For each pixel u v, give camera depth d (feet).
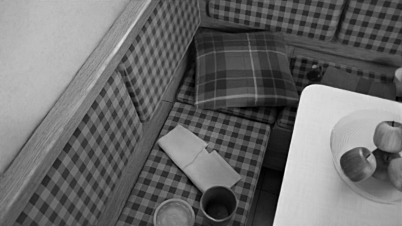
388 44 4.622
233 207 3.521
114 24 3.322
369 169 2.602
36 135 2.585
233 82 4.307
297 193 2.801
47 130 2.610
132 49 3.521
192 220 3.572
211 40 4.775
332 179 2.867
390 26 4.467
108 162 3.421
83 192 3.117
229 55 4.543
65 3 2.633
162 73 4.233
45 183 2.660
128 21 3.341
